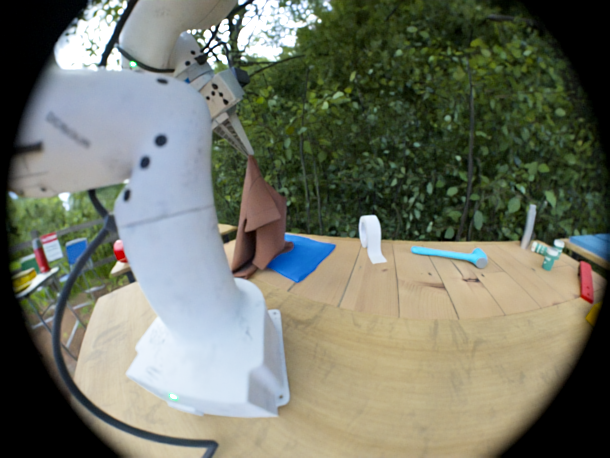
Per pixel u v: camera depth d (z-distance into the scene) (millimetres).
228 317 81
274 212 241
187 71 88
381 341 112
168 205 53
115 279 836
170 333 56
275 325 150
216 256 84
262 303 114
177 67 76
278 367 82
